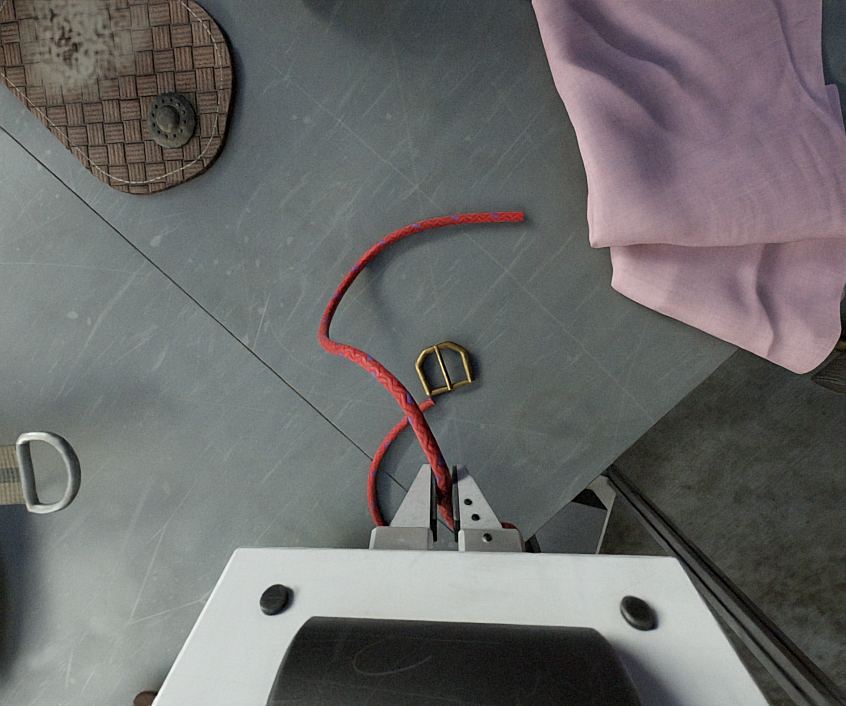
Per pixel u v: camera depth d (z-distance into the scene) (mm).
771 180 184
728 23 190
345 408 244
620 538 1199
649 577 82
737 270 201
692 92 192
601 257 215
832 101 193
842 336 1018
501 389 231
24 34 232
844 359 941
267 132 228
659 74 188
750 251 200
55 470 275
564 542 962
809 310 199
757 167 186
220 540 266
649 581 81
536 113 210
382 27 213
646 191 184
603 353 222
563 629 66
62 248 252
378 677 56
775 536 1145
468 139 215
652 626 73
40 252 254
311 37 218
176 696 68
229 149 231
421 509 121
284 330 242
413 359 235
